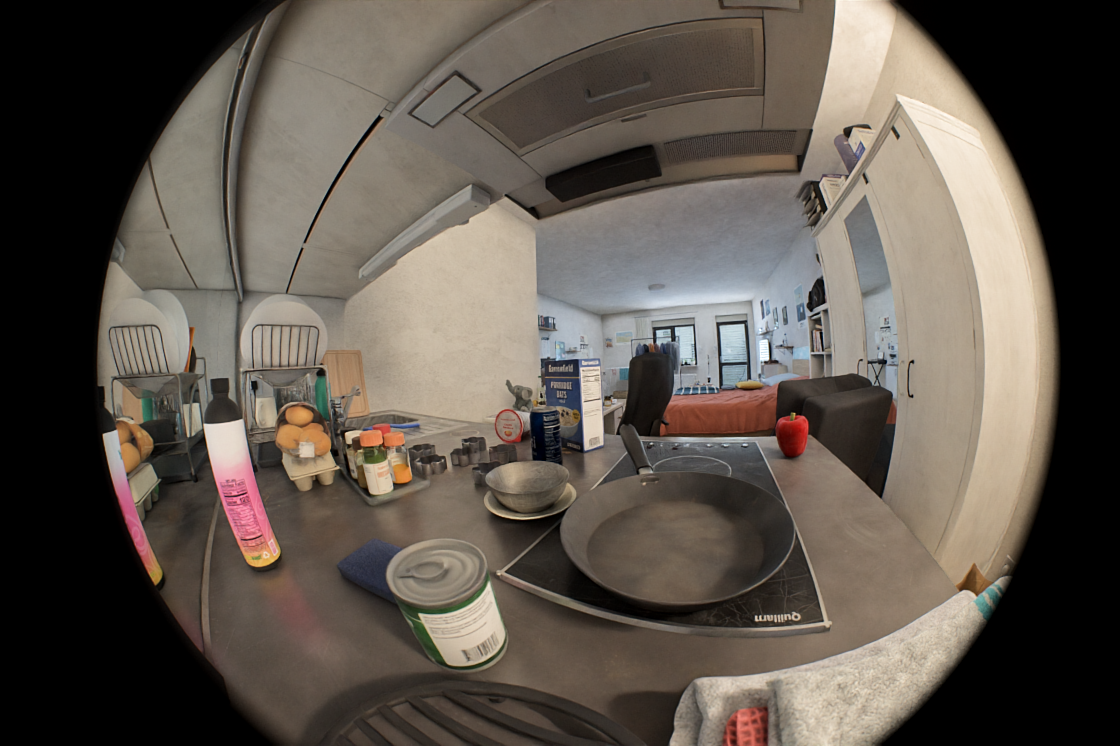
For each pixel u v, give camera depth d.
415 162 0.372
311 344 0.450
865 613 0.066
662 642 0.126
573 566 0.226
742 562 0.184
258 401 0.448
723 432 2.524
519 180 0.441
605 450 0.615
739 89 0.195
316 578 0.138
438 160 0.385
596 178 0.420
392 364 1.367
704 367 7.218
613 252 3.531
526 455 0.604
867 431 0.537
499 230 2.214
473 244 1.945
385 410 1.298
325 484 0.347
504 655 0.119
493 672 0.102
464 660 0.098
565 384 0.639
